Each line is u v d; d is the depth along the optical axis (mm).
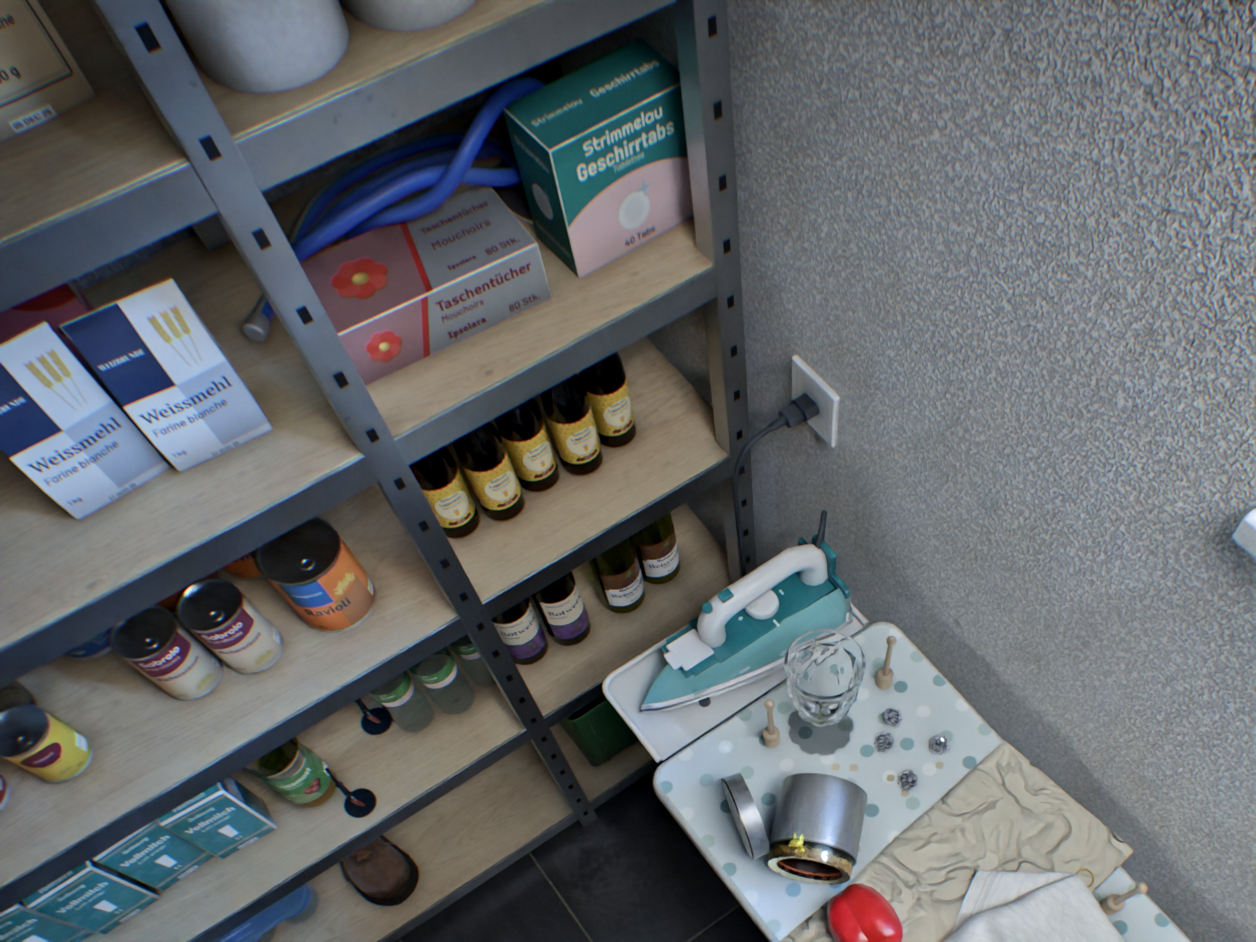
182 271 1116
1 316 939
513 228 1041
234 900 1540
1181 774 1036
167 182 724
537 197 1061
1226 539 788
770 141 977
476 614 1331
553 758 1784
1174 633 910
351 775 1618
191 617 1193
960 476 1049
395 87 769
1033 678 1173
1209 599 845
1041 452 914
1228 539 786
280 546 1221
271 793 1607
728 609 1152
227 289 1105
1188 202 642
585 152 995
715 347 1238
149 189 720
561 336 1077
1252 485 735
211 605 1199
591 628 1720
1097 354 785
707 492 1735
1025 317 828
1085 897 1123
